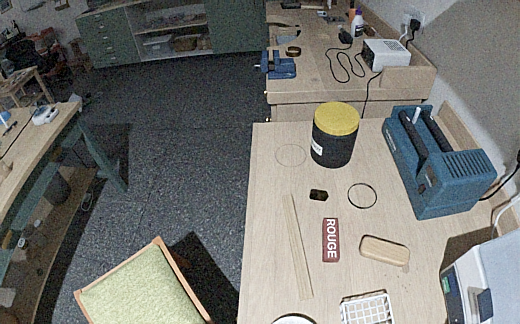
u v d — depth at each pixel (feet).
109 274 2.543
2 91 5.594
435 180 1.203
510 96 1.172
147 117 7.571
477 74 1.546
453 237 1.233
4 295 2.571
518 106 1.091
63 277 3.729
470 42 1.580
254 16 8.711
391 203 1.544
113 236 4.512
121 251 4.249
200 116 7.298
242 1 8.382
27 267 3.168
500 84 1.275
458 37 1.738
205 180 5.488
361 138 2.059
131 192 5.384
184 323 2.046
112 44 9.727
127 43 9.682
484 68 1.447
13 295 2.639
